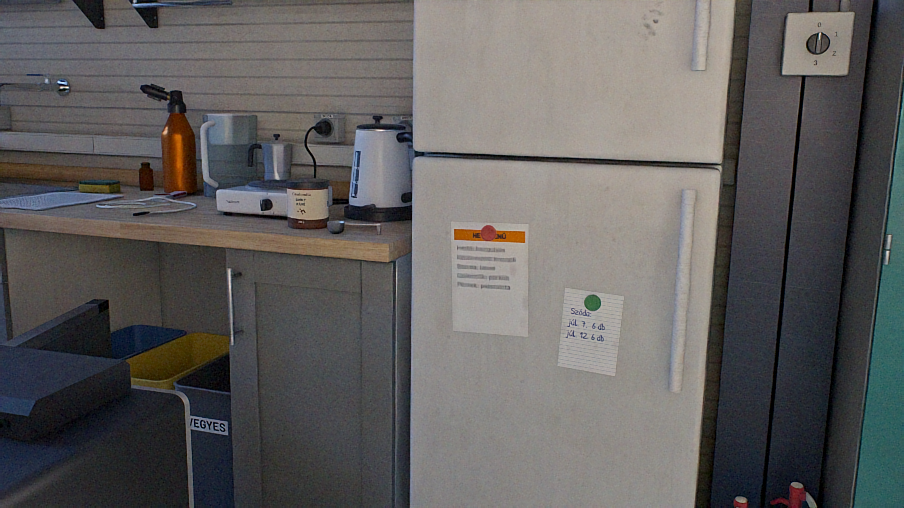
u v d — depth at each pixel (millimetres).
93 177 2527
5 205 1949
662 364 1375
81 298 2192
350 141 2231
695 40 1215
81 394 1132
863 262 1465
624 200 1349
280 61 2263
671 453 1396
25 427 1046
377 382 1641
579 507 1471
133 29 2412
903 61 1265
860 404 1383
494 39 1378
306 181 1704
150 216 1850
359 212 1831
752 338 1722
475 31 1387
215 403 1856
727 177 1873
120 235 1770
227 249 1711
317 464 1735
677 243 1332
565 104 1356
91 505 1038
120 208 1965
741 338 1730
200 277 2434
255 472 1786
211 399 1857
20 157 2647
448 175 1449
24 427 1046
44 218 1836
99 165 2543
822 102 1600
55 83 2504
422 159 1463
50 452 1017
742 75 1863
